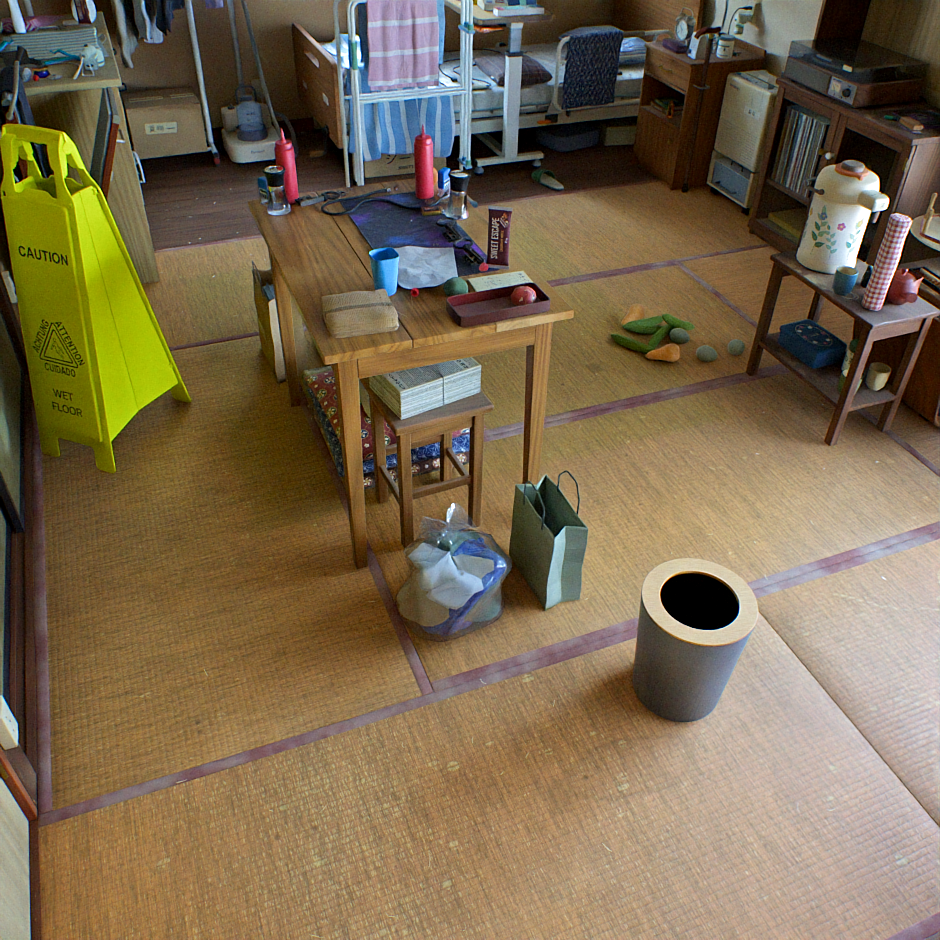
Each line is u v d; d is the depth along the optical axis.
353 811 1.800
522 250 3.856
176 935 1.599
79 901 1.641
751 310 3.483
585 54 4.338
